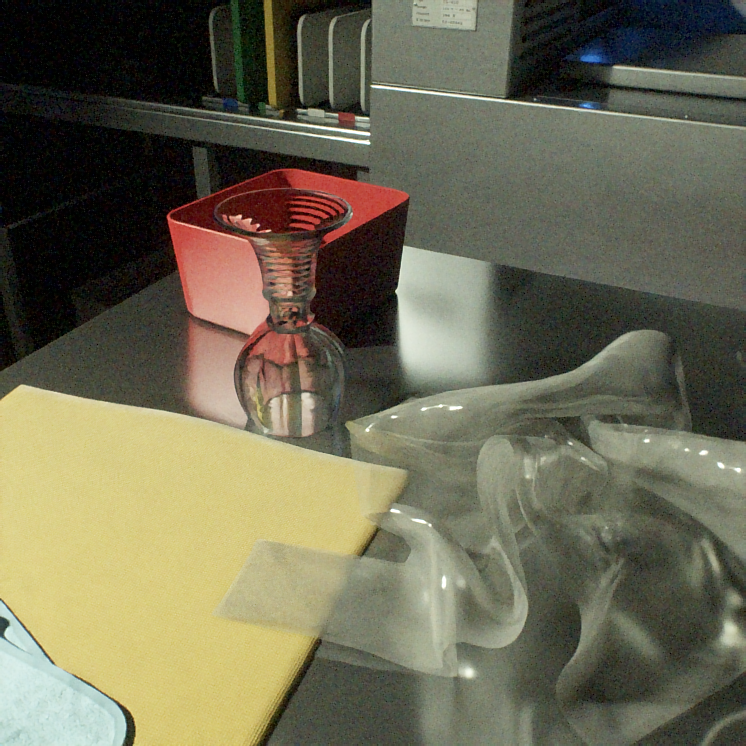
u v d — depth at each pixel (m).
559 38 1.147
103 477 0.509
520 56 1.009
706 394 0.605
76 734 0.350
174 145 2.077
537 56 1.078
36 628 0.405
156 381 0.611
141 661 0.389
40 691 0.366
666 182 0.965
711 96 1.034
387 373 0.625
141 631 0.404
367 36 1.242
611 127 0.964
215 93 1.470
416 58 1.029
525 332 0.687
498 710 0.369
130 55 1.524
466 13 0.975
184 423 0.561
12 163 2.362
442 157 1.074
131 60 1.509
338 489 0.501
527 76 1.057
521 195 1.051
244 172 2.021
